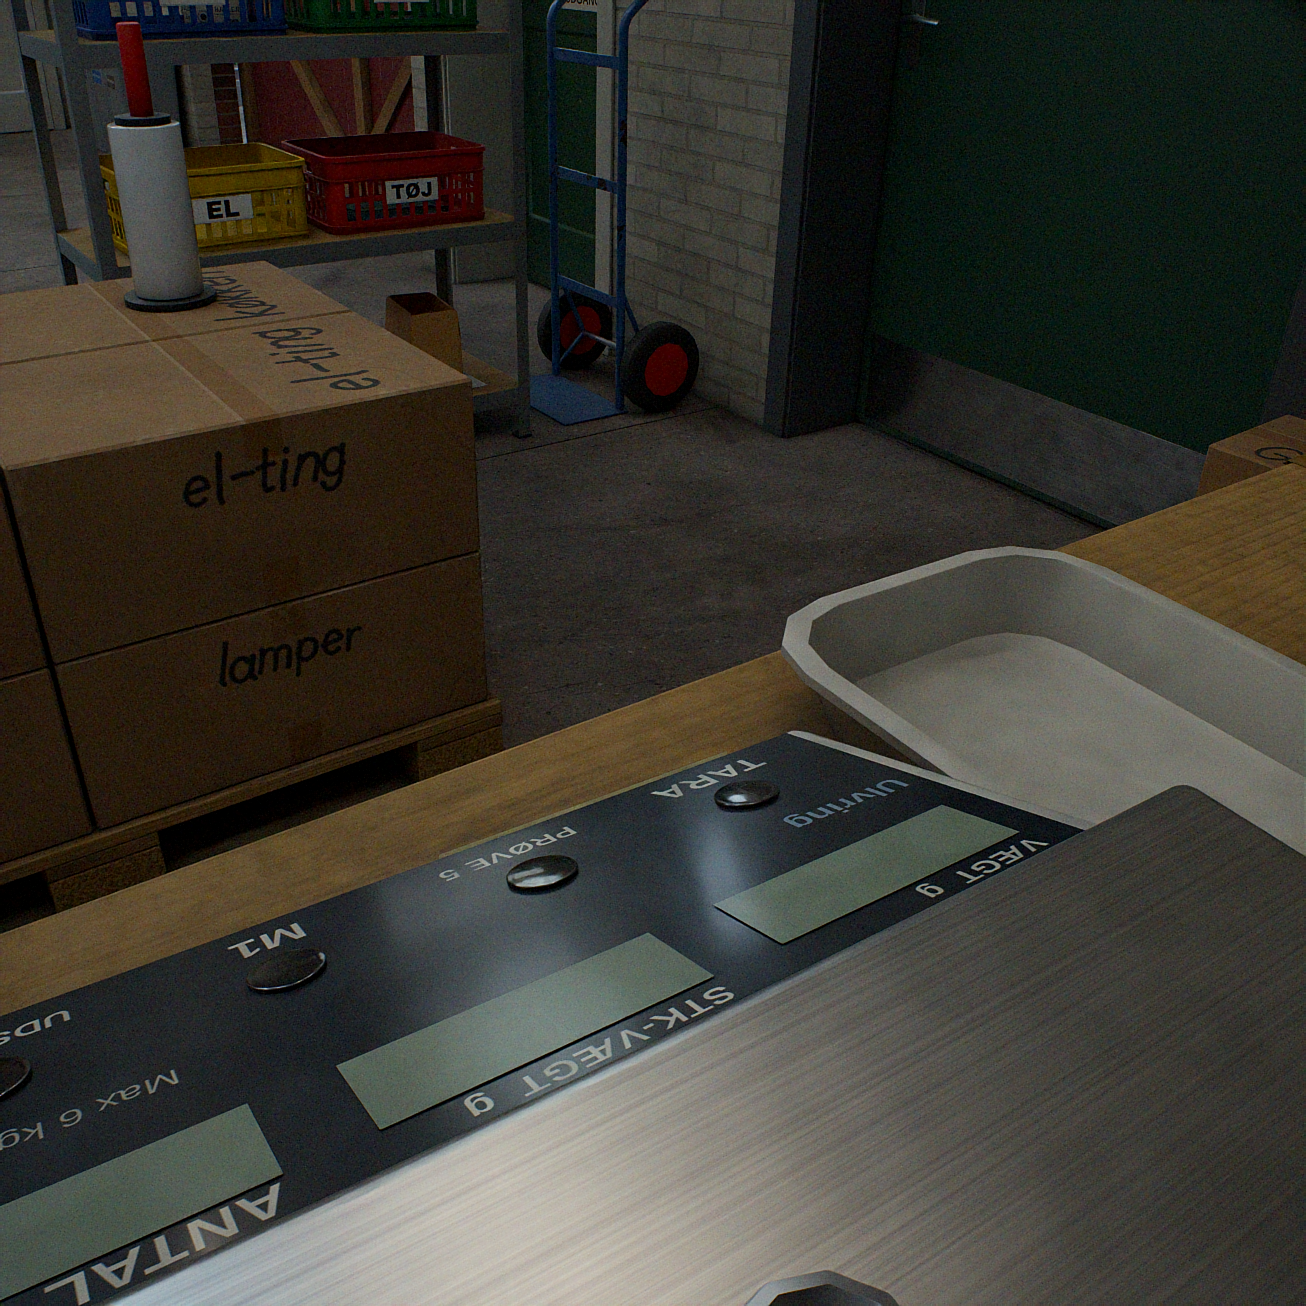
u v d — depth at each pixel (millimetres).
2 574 1345
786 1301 155
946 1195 175
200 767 1608
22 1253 196
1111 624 511
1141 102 2435
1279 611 578
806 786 346
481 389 3108
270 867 398
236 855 403
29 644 1398
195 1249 192
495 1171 176
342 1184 204
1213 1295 162
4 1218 206
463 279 4568
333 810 1808
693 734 473
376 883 324
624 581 2520
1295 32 2152
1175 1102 190
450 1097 223
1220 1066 197
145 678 1505
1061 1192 176
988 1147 182
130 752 1536
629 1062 195
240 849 405
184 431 1402
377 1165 207
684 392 3416
